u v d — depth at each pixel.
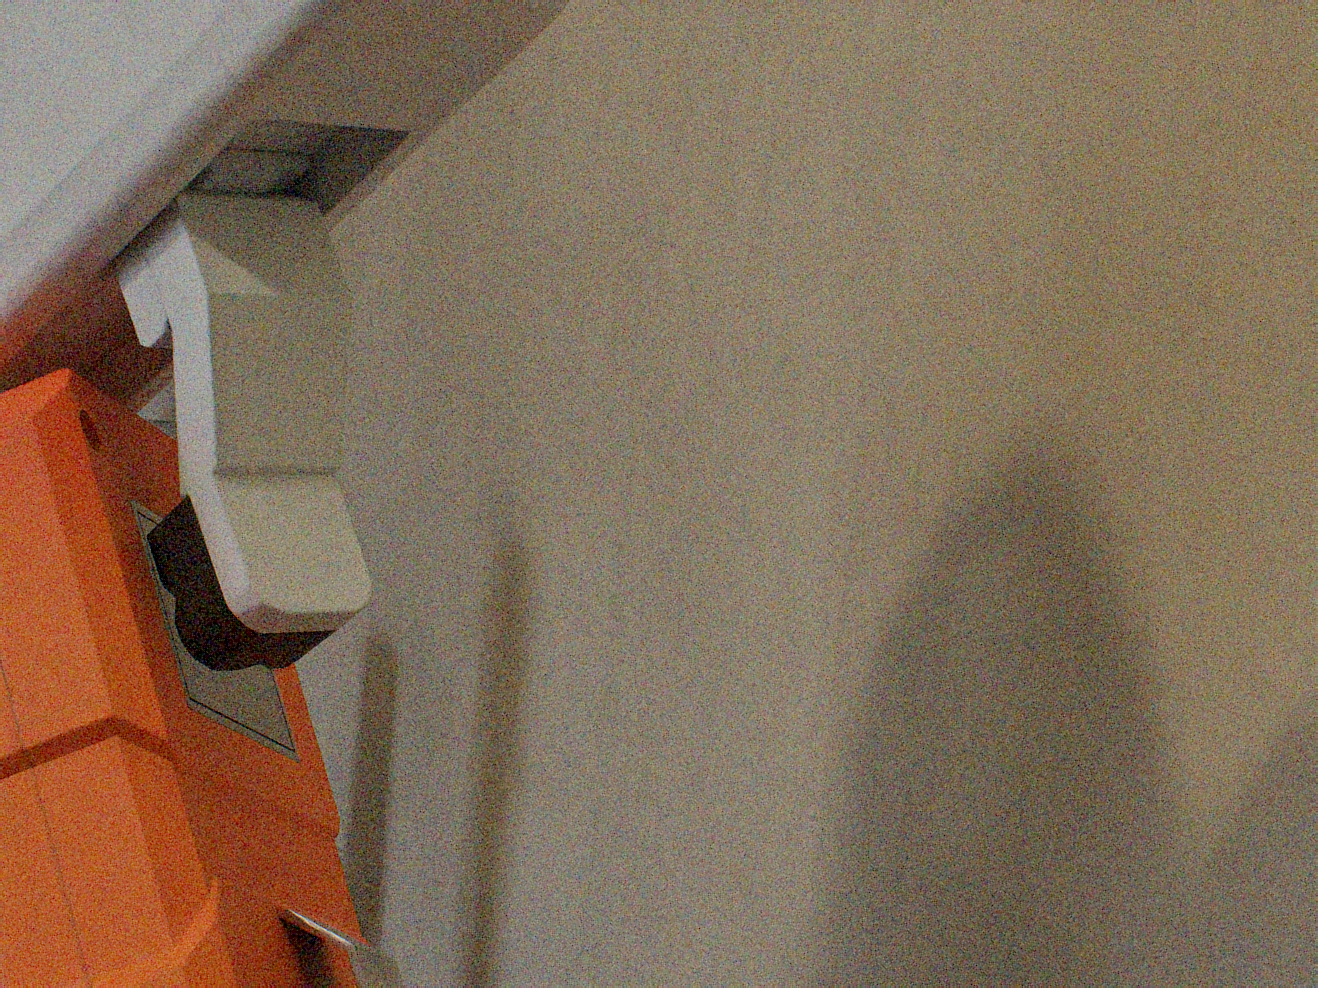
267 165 0.431
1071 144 0.840
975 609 0.881
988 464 0.879
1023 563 0.854
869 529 0.956
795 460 1.018
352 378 1.607
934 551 0.910
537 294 1.304
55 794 0.409
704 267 1.111
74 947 0.404
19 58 0.429
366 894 1.520
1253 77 0.750
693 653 1.099
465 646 1.378
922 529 0.919
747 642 1.050
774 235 1.047
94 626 0.411
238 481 0.420
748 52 1.080
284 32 0.397
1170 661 0.773
